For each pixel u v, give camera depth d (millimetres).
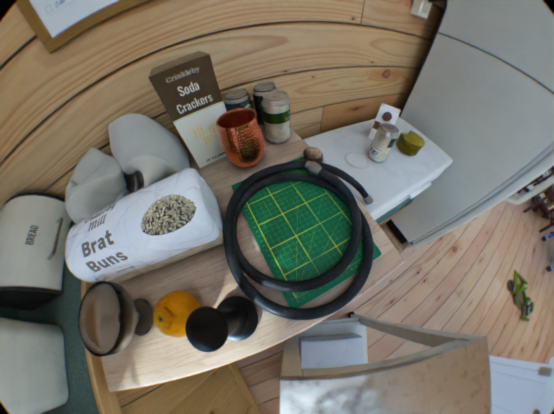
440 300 884
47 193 285
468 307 811
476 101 360
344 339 625
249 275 243
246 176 360
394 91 641
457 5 212
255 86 356
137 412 184
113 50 186
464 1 185
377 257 254
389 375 179
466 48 286
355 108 650
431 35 403
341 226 286
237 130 268
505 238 1009
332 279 231
